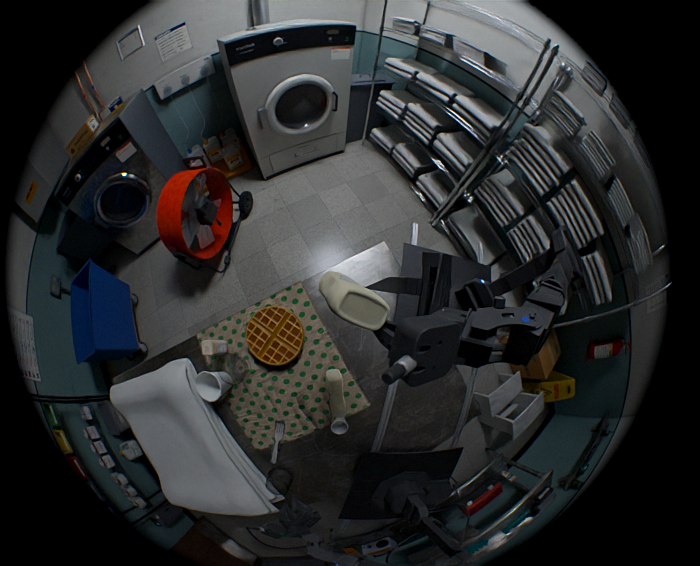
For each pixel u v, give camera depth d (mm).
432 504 366
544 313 134
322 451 487
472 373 561
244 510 275
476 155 1164
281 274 1568
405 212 1788
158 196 1220
